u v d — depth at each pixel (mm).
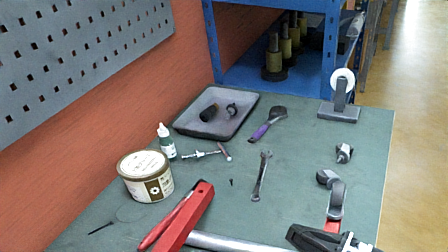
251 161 947
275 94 1211
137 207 813
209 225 782
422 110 2813
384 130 1078
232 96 1167
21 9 564
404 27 4158
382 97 2939
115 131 849
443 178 2226
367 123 1102
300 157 968
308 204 840
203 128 1046
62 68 657
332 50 1114
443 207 2042
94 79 735
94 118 777
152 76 942
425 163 2328
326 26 1067
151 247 734
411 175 2235
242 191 863
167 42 975
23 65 586
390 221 1948
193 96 1168
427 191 2134
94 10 700
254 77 1341
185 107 1130
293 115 1119
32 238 687
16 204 641
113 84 812
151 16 866
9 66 564
